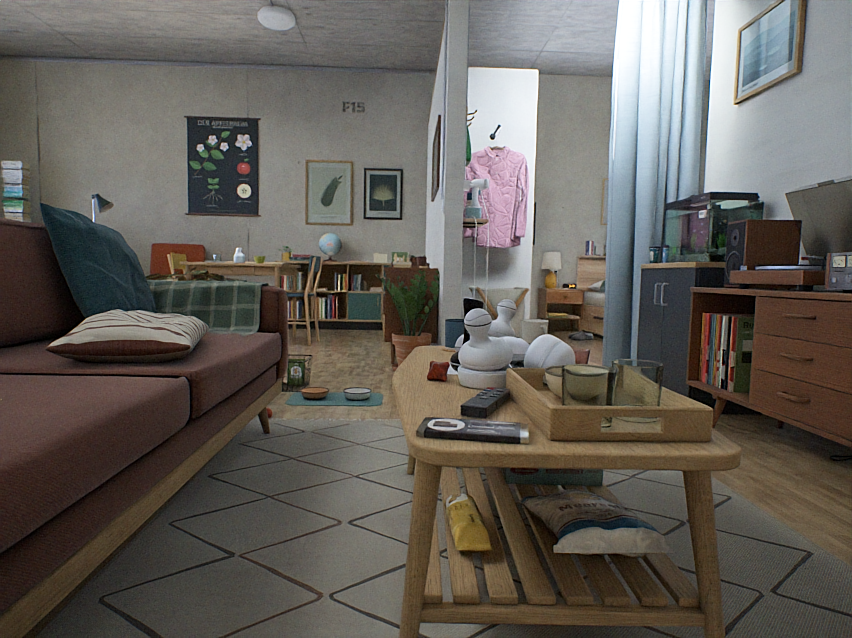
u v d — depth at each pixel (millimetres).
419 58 6205
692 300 2550
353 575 1191
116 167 6517
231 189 6569
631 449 754
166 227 6592
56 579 803
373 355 4465
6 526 639
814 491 1745
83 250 1717
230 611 1056
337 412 2611
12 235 1589
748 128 2972
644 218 3382
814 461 2038
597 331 6037
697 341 2566
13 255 1569
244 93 6502
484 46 5847
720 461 740
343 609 1070
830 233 2385
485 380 1126
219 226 6613
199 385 1266
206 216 6598
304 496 1606
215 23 5432
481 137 4361
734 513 1550
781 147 2707
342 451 2019
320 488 1668
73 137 6473
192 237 6612
